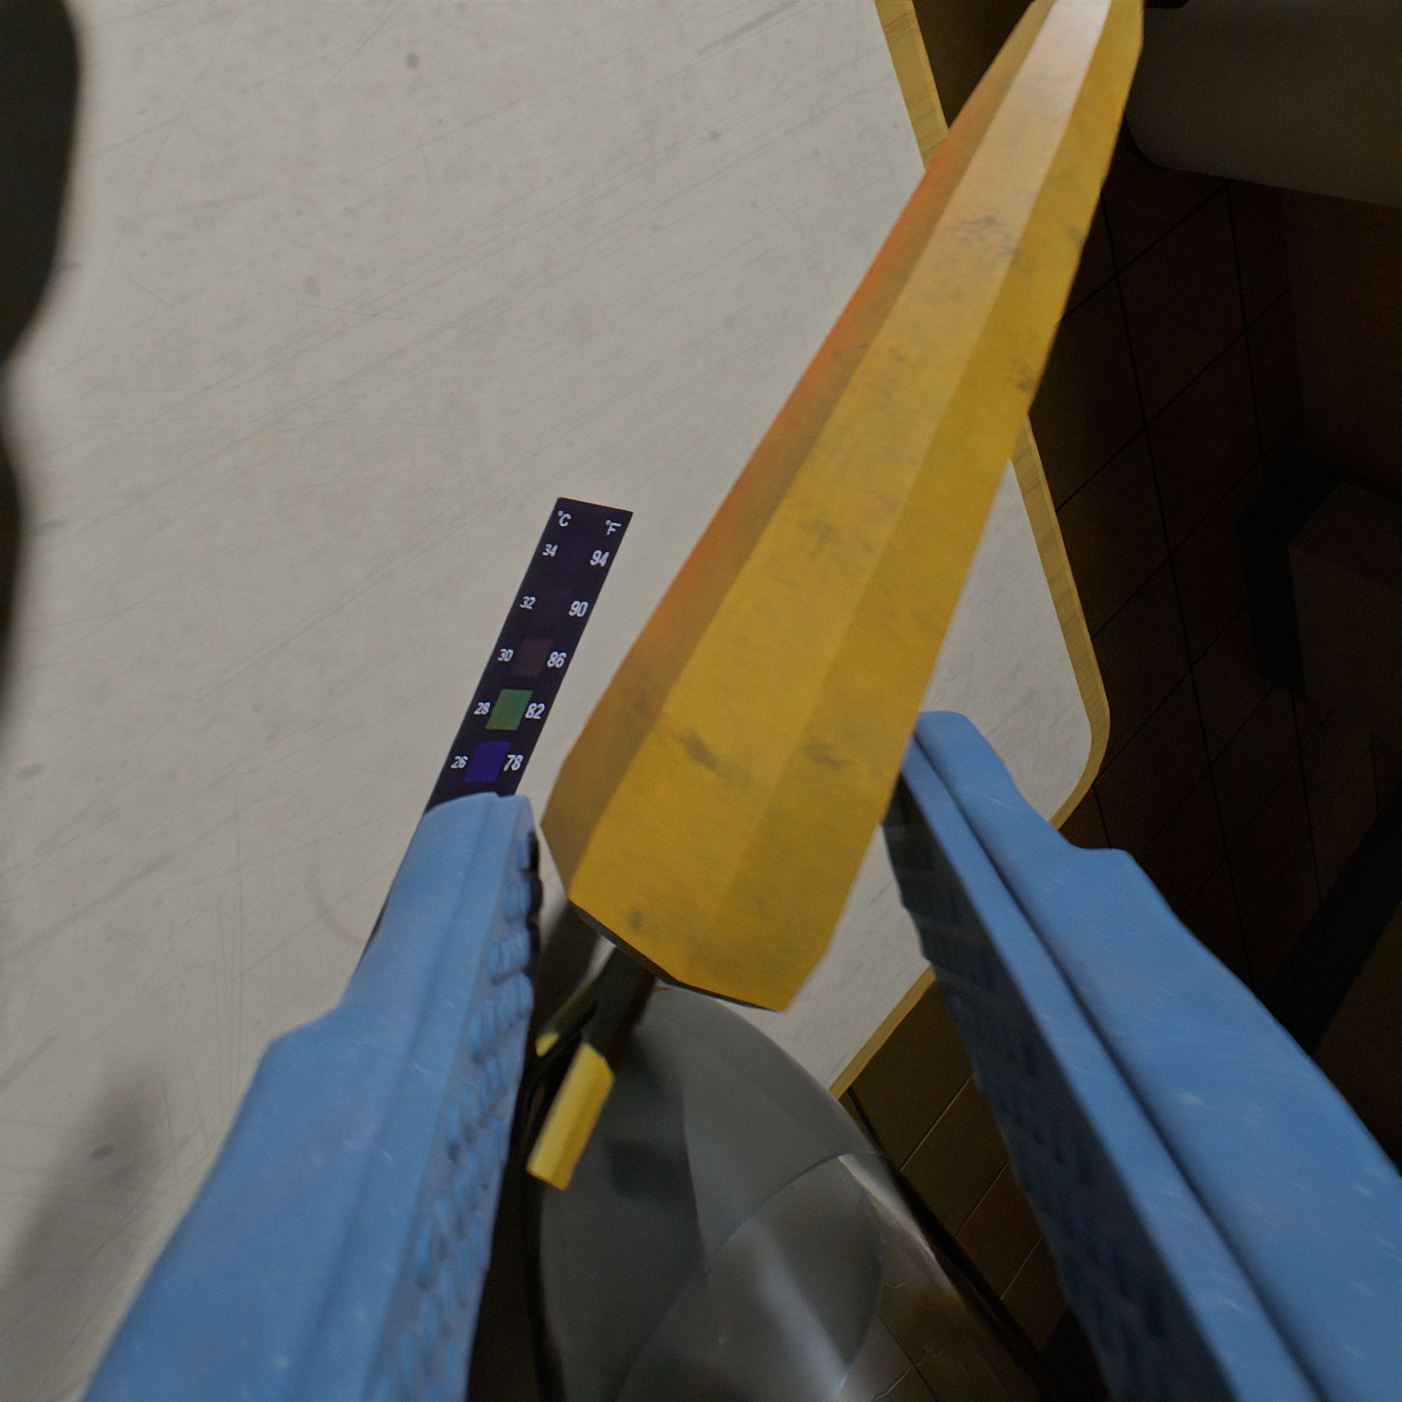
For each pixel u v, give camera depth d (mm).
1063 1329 2168
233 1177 61
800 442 104
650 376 226
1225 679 2084
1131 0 124
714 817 89
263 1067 70
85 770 172
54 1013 177
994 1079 76
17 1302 183
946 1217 1805
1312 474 2035
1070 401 1583
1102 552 1717
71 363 160
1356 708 1995
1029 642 333
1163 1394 51
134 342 165
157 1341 52
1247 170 1413
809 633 95
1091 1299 60
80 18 153
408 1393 53
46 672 166
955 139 119
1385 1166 54
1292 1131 56
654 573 237
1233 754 2172
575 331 213
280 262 176
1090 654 358
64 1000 177
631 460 227
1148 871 2035
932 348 105
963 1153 1802
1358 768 2637
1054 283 111
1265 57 1315
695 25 217
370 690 200
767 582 97
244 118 169
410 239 189
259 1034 200
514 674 218
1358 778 2650
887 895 312
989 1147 1853
